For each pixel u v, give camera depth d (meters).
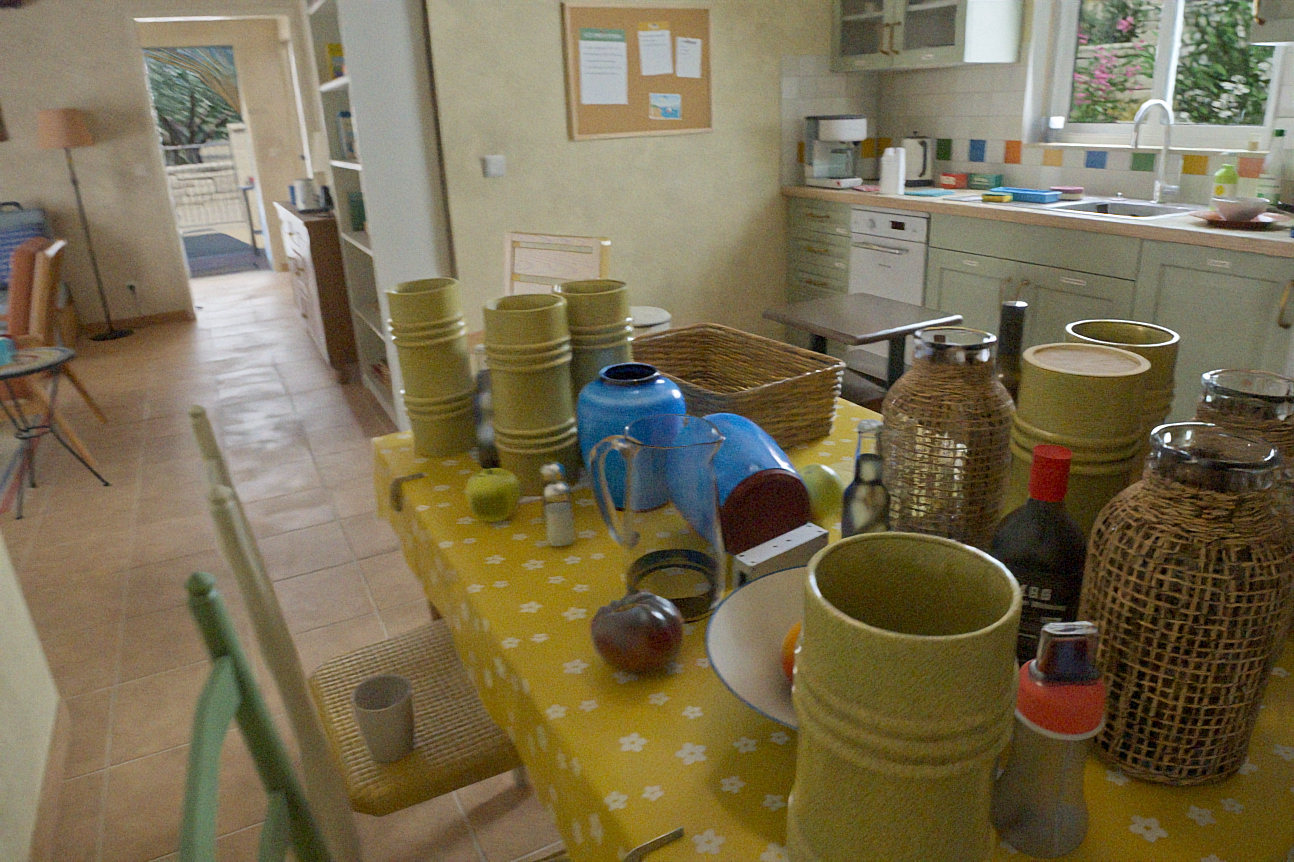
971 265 3.194
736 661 0.758
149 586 2.516
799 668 0.481
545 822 1.614
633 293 3.877
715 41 3.698
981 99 3.657
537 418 1.203
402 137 3.249
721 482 0.996
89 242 5.528
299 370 4.705
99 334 5.762
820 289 4.031
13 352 2.979
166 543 2.780
